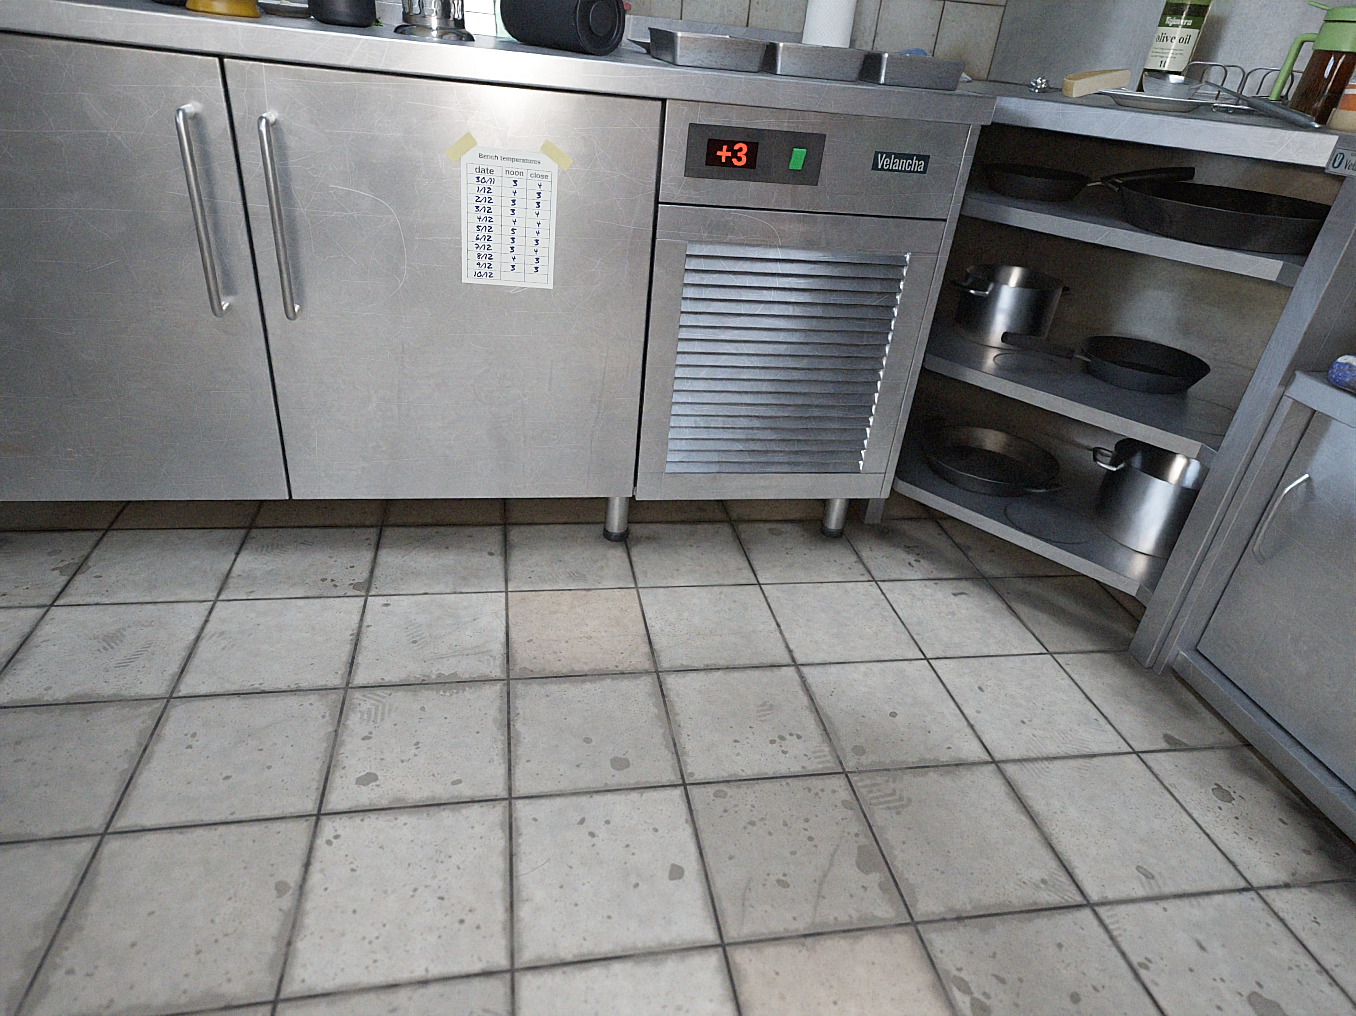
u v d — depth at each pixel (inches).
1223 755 56.22
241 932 39.74
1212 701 59.12
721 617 63.92
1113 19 73.46
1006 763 53.60
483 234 54.92
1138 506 67.00
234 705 51.80
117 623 57.25
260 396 57.57
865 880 45.17
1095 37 74.69
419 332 57.32
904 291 62.17
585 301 58.28
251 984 37.78
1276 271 52.83
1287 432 53.47
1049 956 42.50
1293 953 44.13
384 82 49.85
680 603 64.97
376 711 52.38
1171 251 56.19
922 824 48.77
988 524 70.89
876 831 48.02
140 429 57.27
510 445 62.60
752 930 42.07
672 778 49.91
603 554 69.87
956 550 75.79
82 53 46.83
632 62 51.72
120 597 59.59
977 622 66.51
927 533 77.96
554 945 40.46
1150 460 73.41
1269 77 67.90
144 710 50.85
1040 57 77.93
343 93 49.77
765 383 64.13
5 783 45.70
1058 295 71.92
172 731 49.65
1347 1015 41.58
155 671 53.70
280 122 49.94
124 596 59.72
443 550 68.21
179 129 47.59
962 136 57.39
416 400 59.62
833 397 65.74
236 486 60.42
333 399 58.55
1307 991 42.41
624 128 53.34
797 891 44.20
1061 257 81.81
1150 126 54.45
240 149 50.26
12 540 64.18
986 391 90.80
